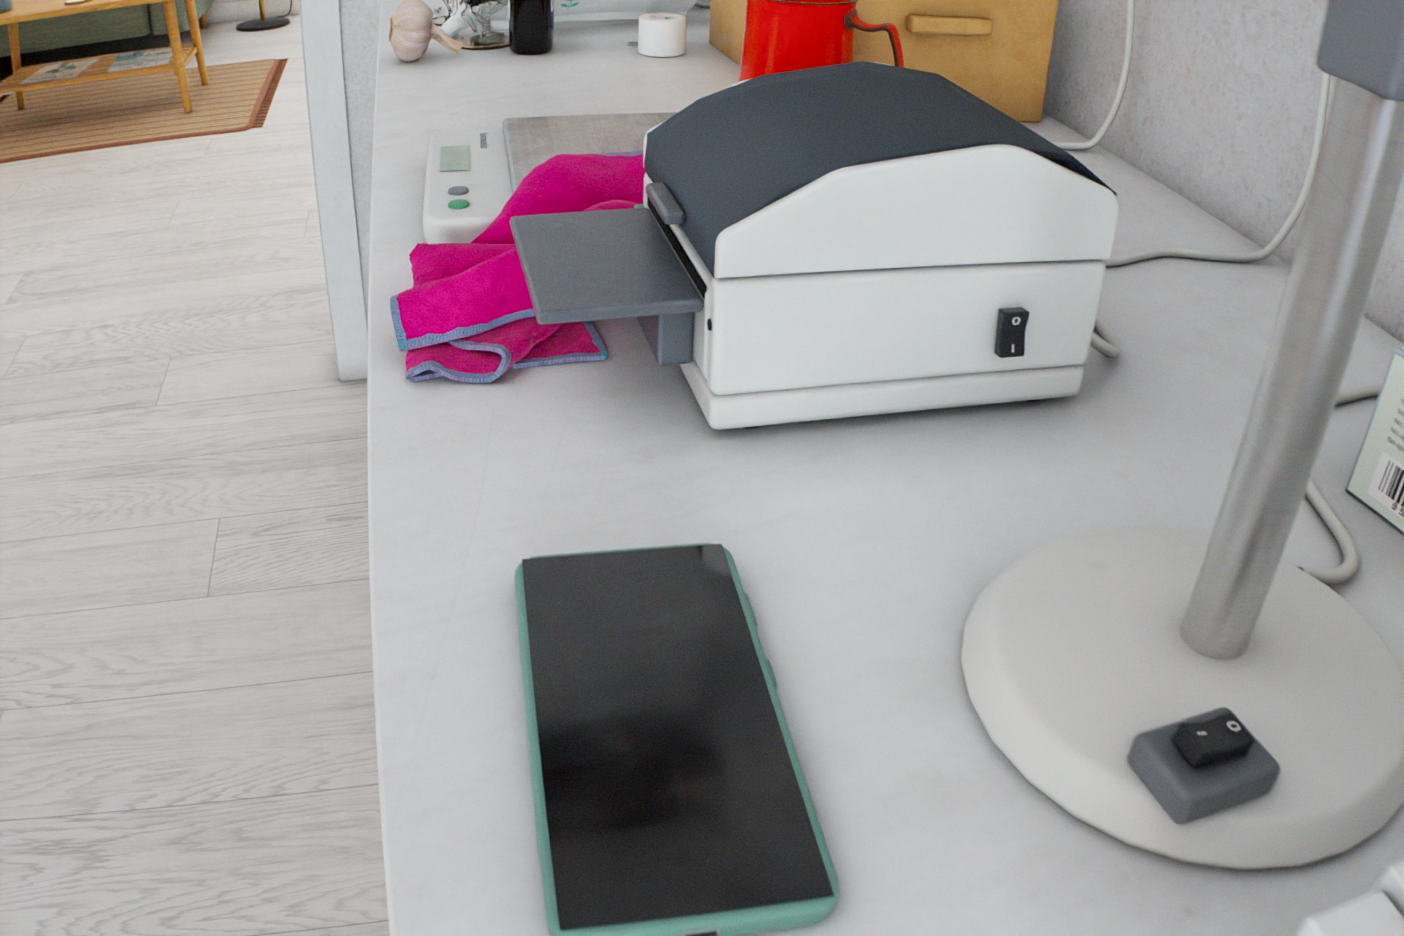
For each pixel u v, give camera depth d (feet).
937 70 2.839
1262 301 2.062
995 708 1.091
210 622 4.784
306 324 7.238
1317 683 1.079
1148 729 1.029
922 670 1.178
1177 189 2.658
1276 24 2.212
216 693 4.426
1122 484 1.494
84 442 5.943
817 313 1.464
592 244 1.612
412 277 1.942
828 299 1.457
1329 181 0.844
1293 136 2.231
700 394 1.552
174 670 4.514
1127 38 2.659
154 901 3.549
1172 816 0.937
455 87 3.037
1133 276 2.112
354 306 6.387
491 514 1.371
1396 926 0.542
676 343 1.547
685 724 1.057
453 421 1.546
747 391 1.504
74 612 4.759
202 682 4.471
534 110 2.847
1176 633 1.129
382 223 2.154
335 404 6.395
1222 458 1.565
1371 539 1.412
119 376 6.585
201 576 5.043
